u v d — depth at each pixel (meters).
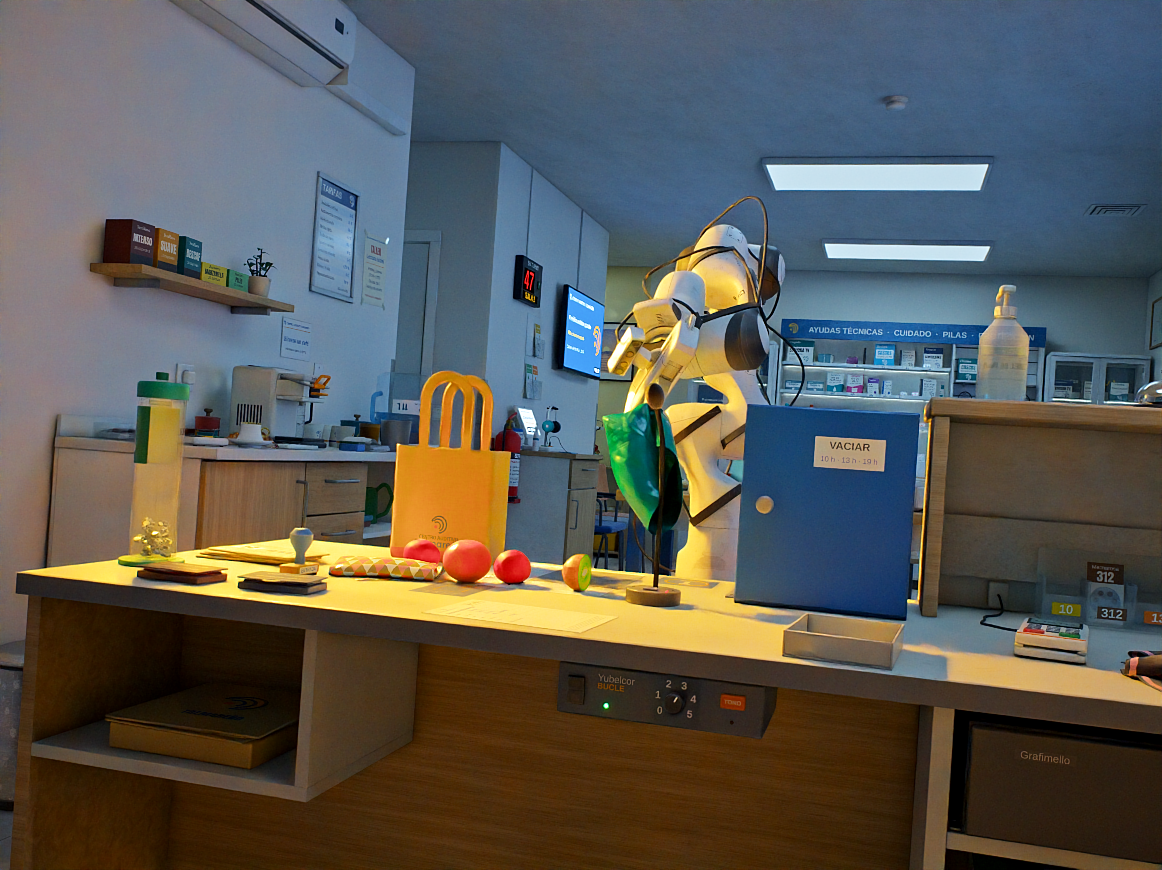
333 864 1.707
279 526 3.161
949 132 5.335
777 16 4.077
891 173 6.018
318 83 3.969
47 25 2.826
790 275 9.514
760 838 1.533
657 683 1.242
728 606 1.596
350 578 1.621
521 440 6.306
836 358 9.363
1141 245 7.575
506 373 6.365
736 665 1.206
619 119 5.488
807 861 1.516
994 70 4.474
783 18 4.092
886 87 4.762
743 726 1.216
